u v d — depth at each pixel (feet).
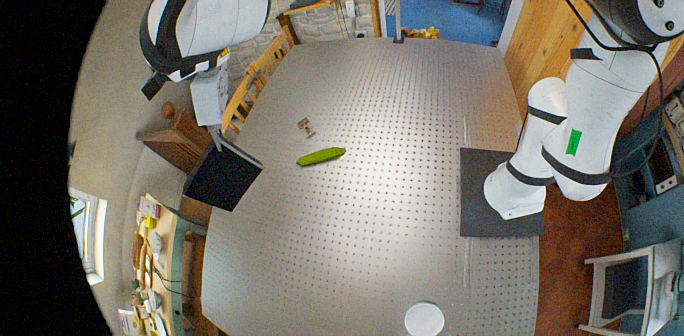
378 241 1.876
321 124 2.467
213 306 1.268
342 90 2.735
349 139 2.370
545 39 2.508
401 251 1.841
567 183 0.902
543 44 2.594
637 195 3.930
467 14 8.985
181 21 0.187
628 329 2.197
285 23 3.383
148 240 1.366
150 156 2.635
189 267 3.184
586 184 0.797
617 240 4.014
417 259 1.810
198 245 2.442
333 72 2.924
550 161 1.026
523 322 1.482
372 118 2.509
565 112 0.936
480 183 2.067
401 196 2.083
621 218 4.277
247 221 1.861
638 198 4.104
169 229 1.639
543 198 1.770
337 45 3.292
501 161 2.184
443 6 9.364
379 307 1.589
